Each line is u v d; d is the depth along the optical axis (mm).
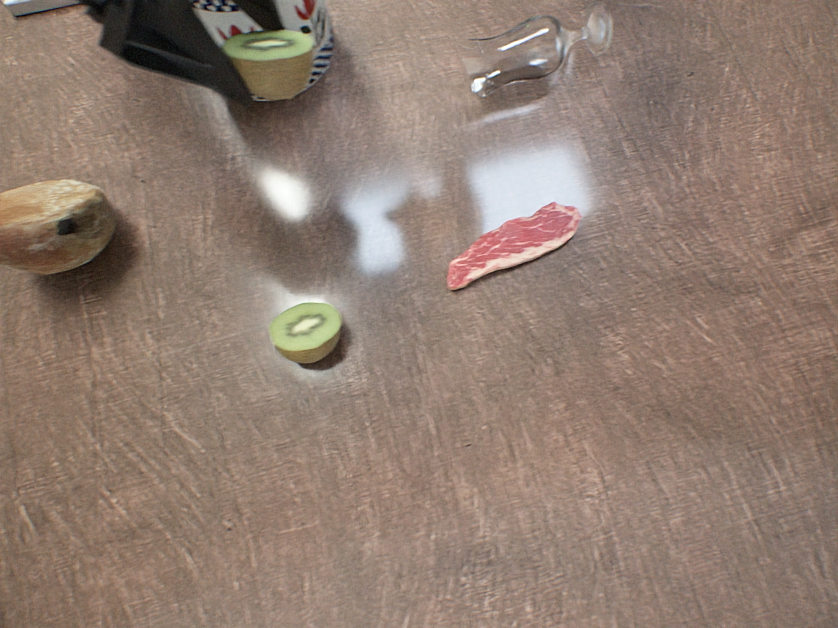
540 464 394
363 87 485
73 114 477
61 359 415
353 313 426
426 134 471
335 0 512
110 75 488
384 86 485
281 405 406
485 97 482
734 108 479
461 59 494
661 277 435
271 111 478
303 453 396
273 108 479
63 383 410
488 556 377
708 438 400
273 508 385
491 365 415
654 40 500
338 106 479
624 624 365
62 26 503
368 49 496
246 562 376
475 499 387
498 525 383
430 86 485
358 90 484
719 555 377
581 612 367
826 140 470
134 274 435
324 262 438
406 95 483
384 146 468
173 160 464
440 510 385
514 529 382
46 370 413
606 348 418
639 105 480
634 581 373
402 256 439
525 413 404
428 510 385
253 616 366
